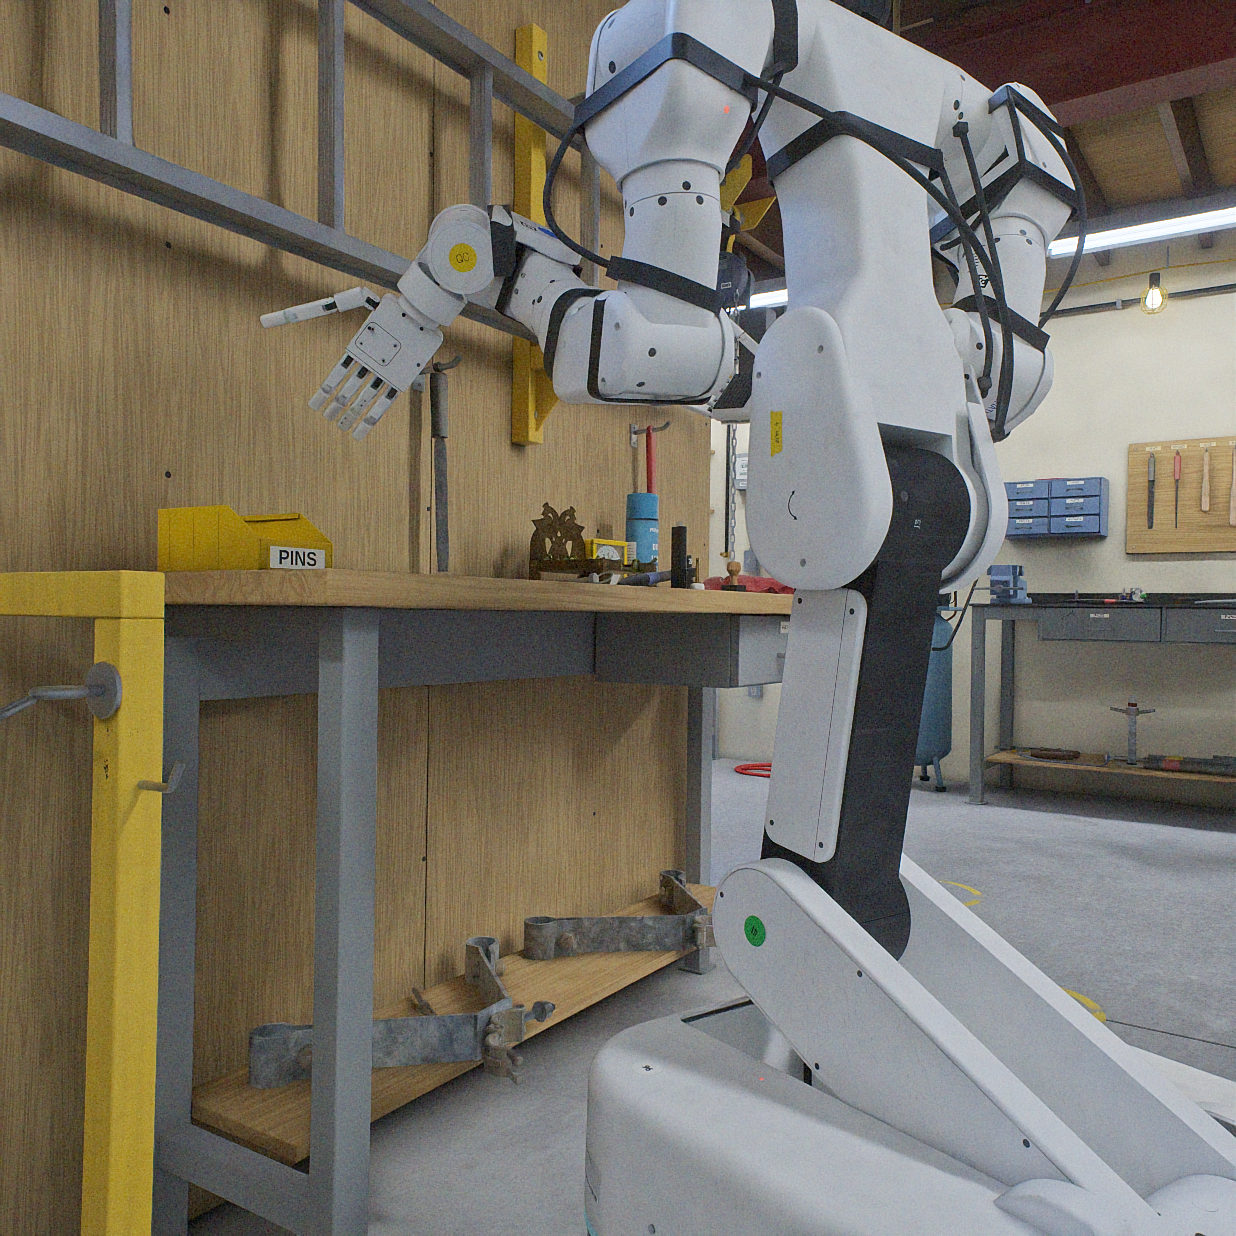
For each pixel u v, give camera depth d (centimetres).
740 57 90.5
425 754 175.2
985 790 502.4
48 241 123.0
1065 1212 74.5
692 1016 117.5
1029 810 451.8
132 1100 89.9
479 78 169.1
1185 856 369.3
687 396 102.6
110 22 118.4
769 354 101.5
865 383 96.0
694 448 249.2
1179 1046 204.7
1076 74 280.3
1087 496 481.8
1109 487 492.3
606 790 220.2
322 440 156.3
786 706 106.7
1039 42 285.4
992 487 103.4
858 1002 93.9
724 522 602.4
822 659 102.8
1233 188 466.6
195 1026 140.3
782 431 100.0
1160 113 347.8
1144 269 485.1
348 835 111.4
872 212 100.9
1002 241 110.2
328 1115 111.3
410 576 111.4
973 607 465.9
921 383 102.7
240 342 144.4
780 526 100.1
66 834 125.5
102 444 128.4
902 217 103.6
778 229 480.7
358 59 161.5
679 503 243.7
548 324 107.6
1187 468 473.3
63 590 92.9
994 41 291.8
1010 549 516.2
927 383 103.2
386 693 167.6
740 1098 94.9
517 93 178.9
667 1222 89.5
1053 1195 76.1
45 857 123.6
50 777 123.8
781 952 101.4
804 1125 90.2
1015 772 514.7
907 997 91.0
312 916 156.1
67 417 124.9
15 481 120.1
